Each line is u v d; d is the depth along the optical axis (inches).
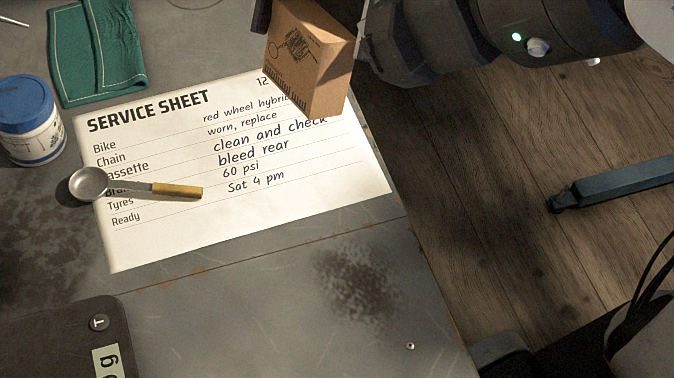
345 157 38.02
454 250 79.08
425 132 86.55
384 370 32.58
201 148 38.15
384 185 37.22
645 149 85.75
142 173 37.40
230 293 34.28
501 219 80.99
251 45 41.63
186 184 37.08
